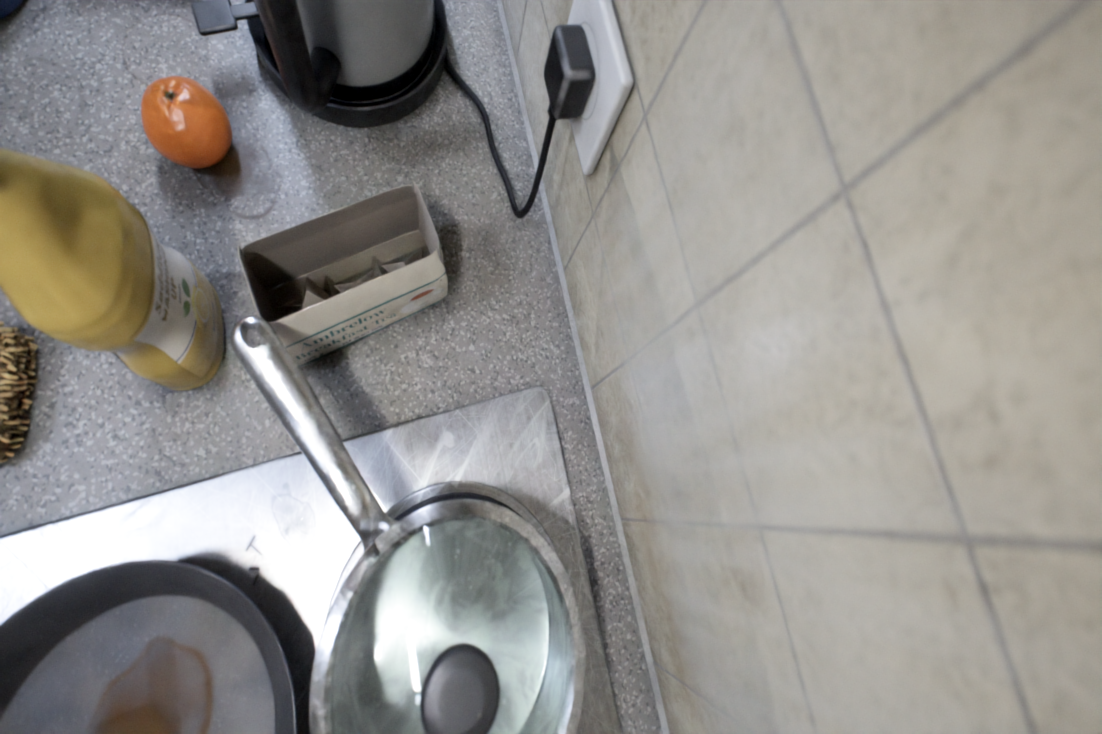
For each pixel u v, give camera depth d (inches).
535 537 12.11
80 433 13.26
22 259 8.28
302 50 12.43
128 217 10.37
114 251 9.75
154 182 15.21
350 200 16.75
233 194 15.76
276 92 16.93
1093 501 4.51
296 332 13.05
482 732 9.32
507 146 18.91
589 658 15.19
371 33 15.04
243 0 17.38
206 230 15.29
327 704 10.20
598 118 12.40
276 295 15.34
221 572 13.19
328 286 15.50
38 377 13.29
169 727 11.78
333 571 13.89
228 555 13.32
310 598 13.60
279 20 11.46
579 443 16.94
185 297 12.58
